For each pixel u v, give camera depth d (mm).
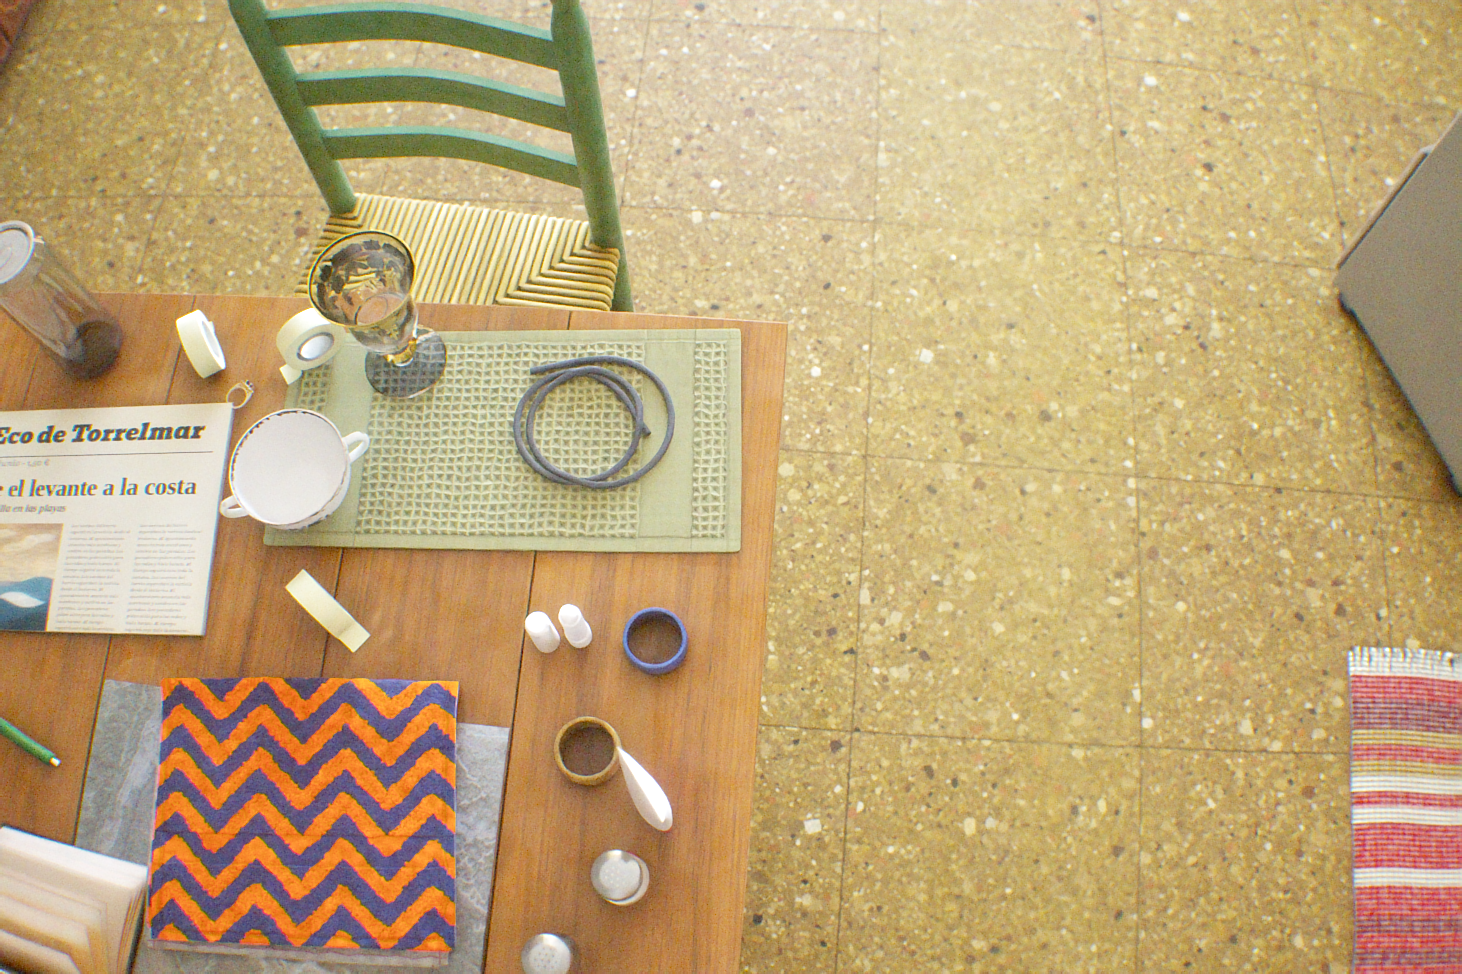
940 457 1776
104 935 796
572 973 802
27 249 866
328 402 994
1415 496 1739
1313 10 2082
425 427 984
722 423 980
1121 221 1913
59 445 984
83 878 832
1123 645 1673
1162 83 2014
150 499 965
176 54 2091
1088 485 1757
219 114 2034
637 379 995
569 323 1023
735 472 965
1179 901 1546
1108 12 2073
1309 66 2032
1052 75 2020
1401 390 1802
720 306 1869
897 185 1941
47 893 792
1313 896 1539
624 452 973
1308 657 1657
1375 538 1717
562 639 924
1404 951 1497
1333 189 1936
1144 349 1832
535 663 918
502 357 1005
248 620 934
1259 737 1620
